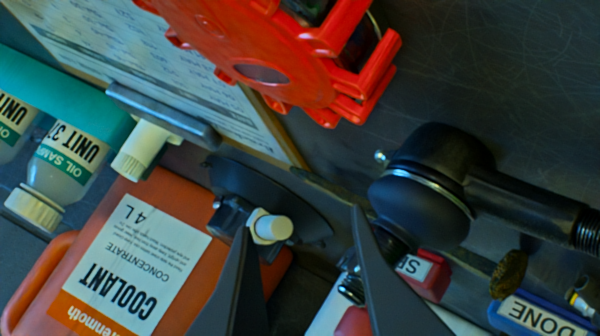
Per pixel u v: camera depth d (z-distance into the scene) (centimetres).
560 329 52.5
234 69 35.7
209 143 58.5
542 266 48.2
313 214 65.2
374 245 22.8
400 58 34.9
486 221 46.6
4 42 72.9
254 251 25.1
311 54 30.8
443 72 33.9
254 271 24.5
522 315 53.4
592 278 45.5
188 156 73.3
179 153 74.2
